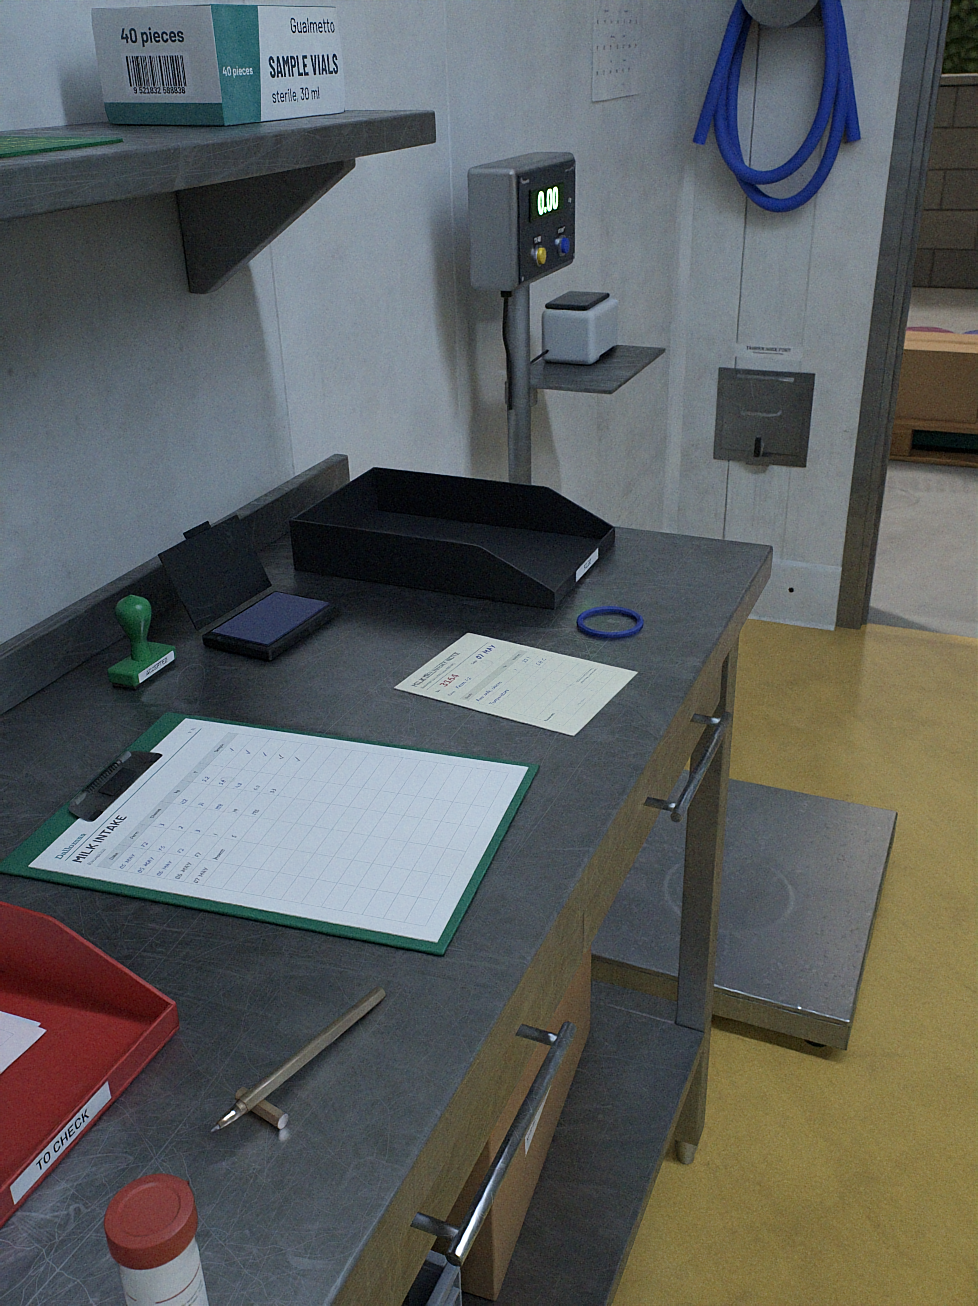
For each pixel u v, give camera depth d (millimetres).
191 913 790
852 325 2915
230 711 1030
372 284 1645
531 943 755
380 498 1445
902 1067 1869
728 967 1941
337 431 1620
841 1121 1780
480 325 1990
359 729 997
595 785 913
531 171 1712
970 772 2600
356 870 820
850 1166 1710
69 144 839
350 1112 640
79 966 707
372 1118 636
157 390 1268
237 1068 670
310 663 1106
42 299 1104
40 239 1091
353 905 787
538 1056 1308
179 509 1333
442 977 730
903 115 2688
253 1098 631
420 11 1651
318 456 1585
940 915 2185
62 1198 599
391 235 1672
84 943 696
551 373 1975
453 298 1881
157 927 779
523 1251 1310
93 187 793
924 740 2721
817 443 3067
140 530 1278
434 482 1406
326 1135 627
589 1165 1406
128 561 1268
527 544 1344
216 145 901
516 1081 862
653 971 1942
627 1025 1601
